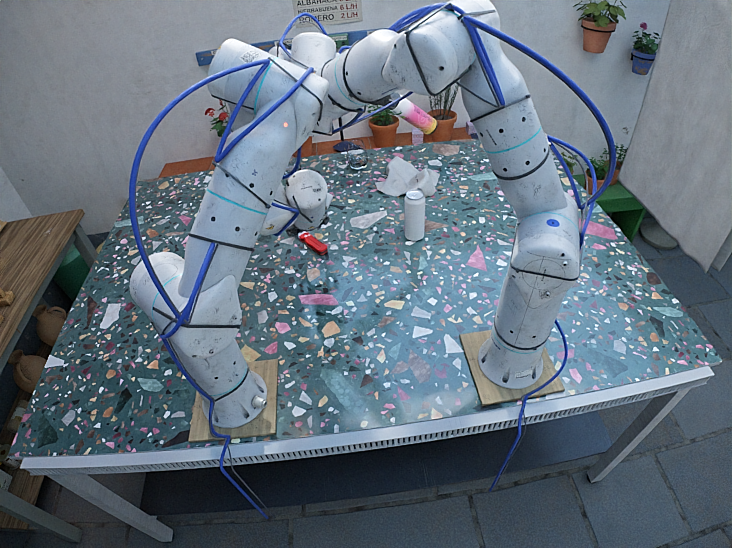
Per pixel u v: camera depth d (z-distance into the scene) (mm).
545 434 1536
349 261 1319
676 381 924
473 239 1354
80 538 1530
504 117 627
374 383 997
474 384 974
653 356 979
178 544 1528
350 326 1129
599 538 1431
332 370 1032
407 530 1536
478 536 1499
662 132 1686
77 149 2045
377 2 1751
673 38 1492
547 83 2079
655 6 1809
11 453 892
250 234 648
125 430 937
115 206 2316
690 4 1356
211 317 642
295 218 971
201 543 1531
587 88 2113
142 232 1521
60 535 1435
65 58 1725
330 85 741
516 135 641
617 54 1985
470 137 2126
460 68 578
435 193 1561
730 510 1410
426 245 1349
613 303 1115
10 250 1686
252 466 1532
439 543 1491
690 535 1378
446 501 1605
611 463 1425
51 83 1791
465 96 647
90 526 1578
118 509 1225
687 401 1793
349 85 705
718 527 1377
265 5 1709
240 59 597
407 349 1062
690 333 1015
